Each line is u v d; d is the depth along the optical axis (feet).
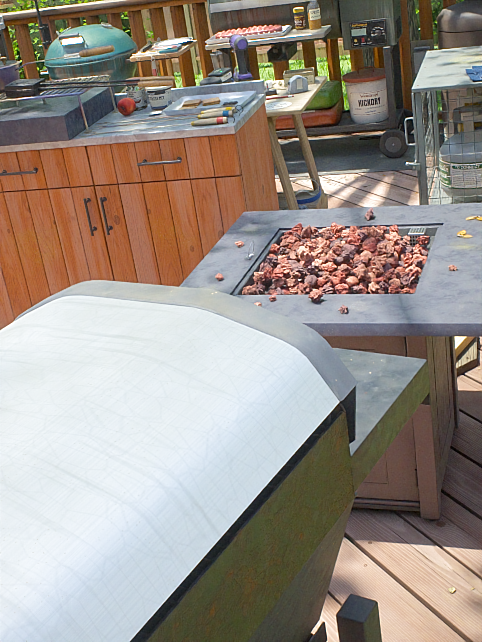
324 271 8.270
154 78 11.253
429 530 8.430
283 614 3.589
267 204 12.077
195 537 2.920
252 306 3.807
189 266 11.626
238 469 3.157
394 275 7.894
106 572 2.673
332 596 7.891
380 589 7.839
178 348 3.531
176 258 11.622
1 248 12.170
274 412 3.382
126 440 3.080
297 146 20.643
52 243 11.956
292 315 7.602
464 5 17.800
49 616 2.513
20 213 11.883
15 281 12.334
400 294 7.668
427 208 9.405
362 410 4.536
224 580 3.108
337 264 8.331
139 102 12.085
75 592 2.589
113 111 12.255
